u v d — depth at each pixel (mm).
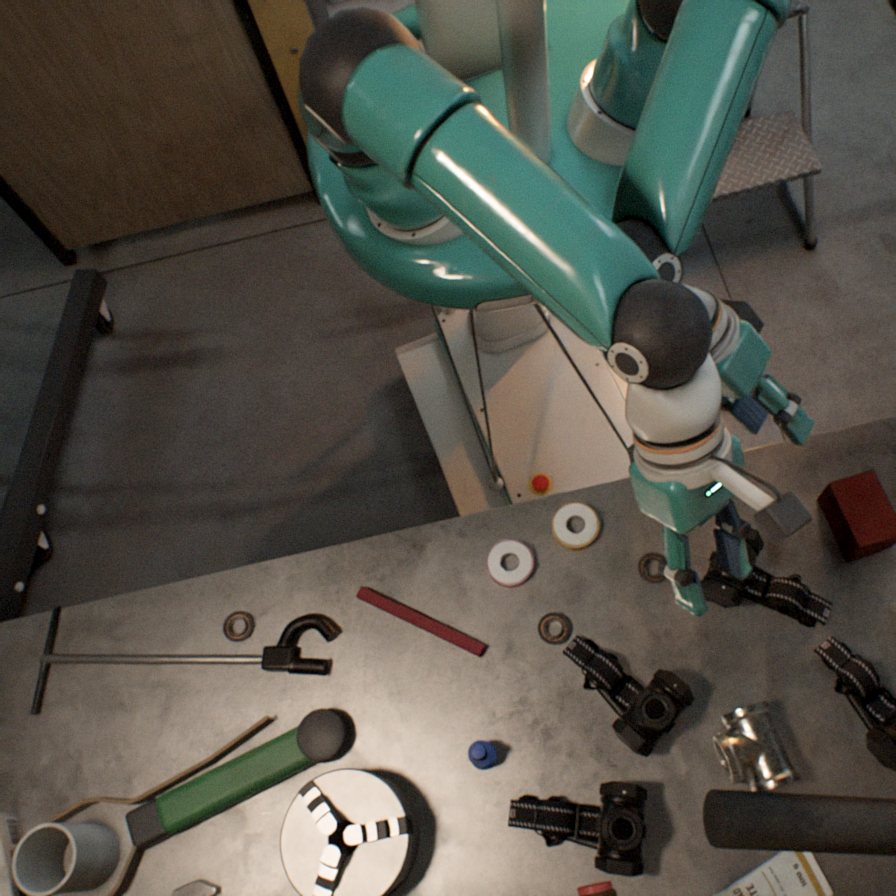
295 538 1987
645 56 1009
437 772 899
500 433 1786
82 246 2321
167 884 887
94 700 969
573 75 1165
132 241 2373
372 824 817
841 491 912
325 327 2197
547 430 1777
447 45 1149
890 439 981
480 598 964
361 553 1000
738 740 839
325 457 2057
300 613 981
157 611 1001
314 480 2037
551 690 918
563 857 855
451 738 910
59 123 1959
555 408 1794
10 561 1881
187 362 2203
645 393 572
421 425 2061
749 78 623
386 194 1009
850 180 2188
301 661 941
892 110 2256
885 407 1948
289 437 2088
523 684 923
